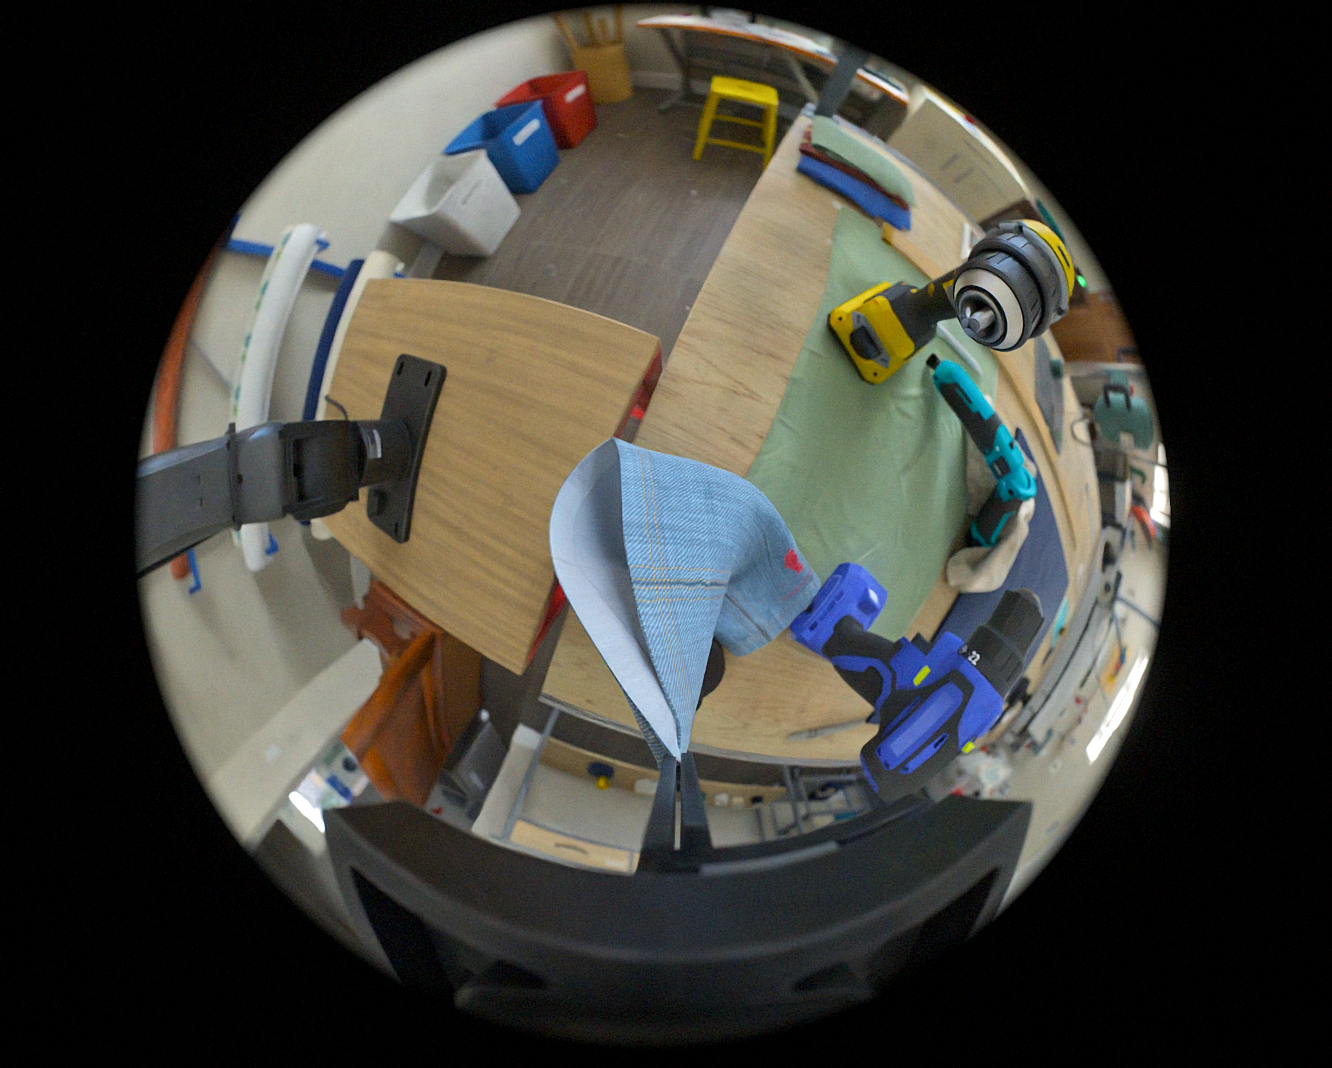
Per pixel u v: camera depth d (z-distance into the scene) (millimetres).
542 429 218
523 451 223
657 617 133
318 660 922
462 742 1249
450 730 1072
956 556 230
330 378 536
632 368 203
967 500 228
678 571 152
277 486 76
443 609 271
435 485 235
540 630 311
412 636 774
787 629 281
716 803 1266
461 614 270
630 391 207
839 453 233
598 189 774
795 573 241
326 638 1008
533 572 250
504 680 1464
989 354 172
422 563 258
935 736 89
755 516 203
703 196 770
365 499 245
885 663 165
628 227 845
